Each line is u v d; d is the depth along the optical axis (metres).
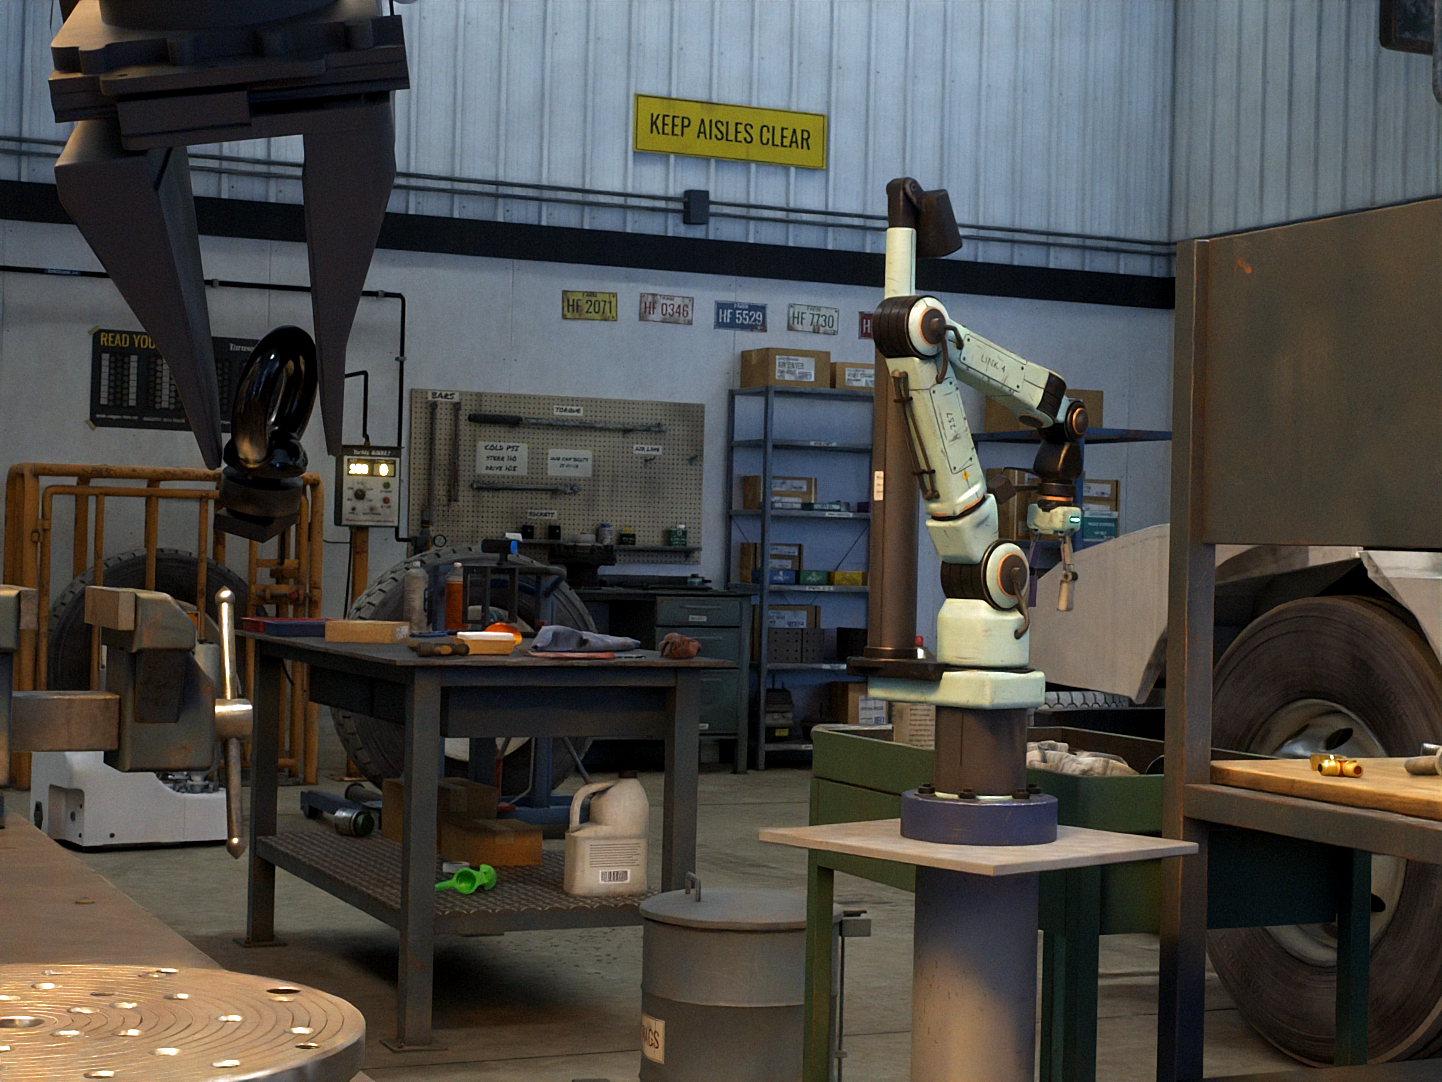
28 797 10.023
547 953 6.533
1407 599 4.936
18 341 11.035
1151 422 13.642
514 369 12.043
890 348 2.536
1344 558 5.120
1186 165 13.550
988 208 13.193
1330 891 3.029
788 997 4.162
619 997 5.924
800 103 12.711
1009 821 2.551
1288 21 12.734
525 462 12.039
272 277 11.529
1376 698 5.103
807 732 12.332
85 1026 0.865
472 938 6.748
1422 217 2.480
